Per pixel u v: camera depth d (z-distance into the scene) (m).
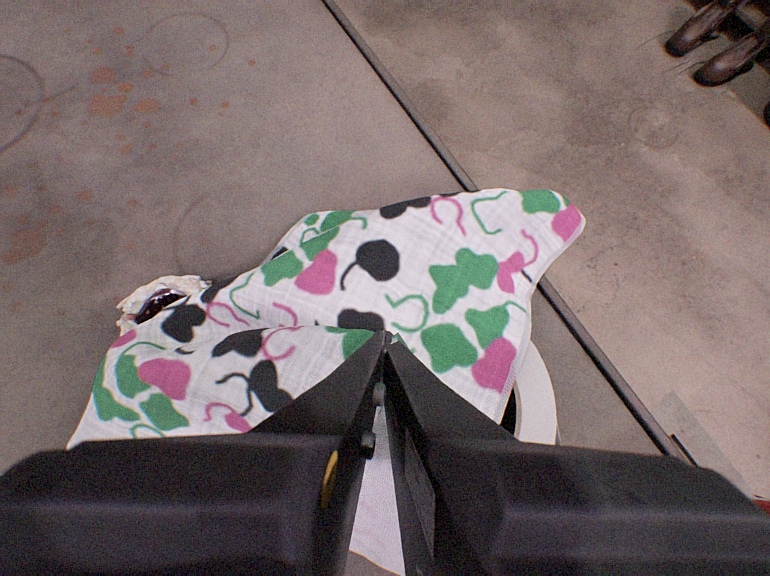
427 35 1.402
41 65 0.239
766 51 1.462
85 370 0.183
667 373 1.046
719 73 1.331
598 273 1.131
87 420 0.159
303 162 0.226
